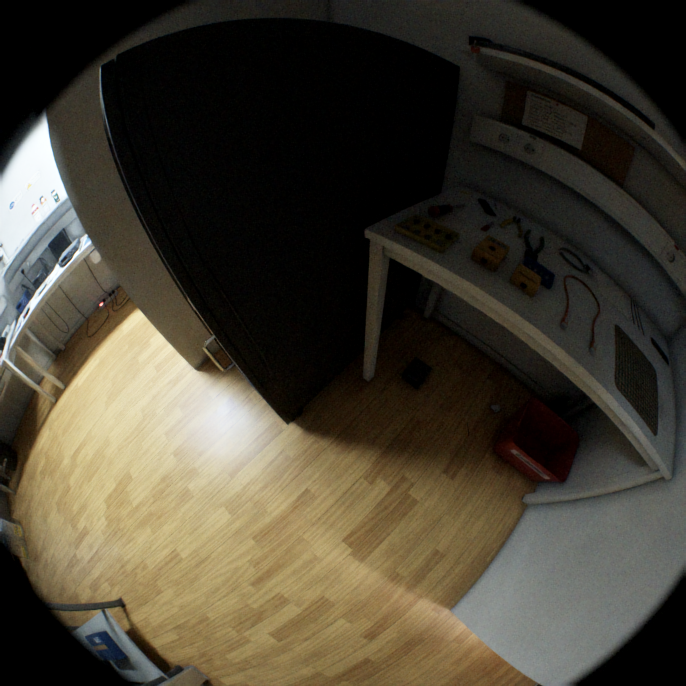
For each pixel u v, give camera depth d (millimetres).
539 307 413
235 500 906
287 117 260
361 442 1061
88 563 469
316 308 685
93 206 380
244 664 395
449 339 1344
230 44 90
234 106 191
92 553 535
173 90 108
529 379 1143
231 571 721
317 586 718
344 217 532
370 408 1143
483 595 566
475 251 459
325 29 127
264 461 1009
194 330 1103
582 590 217
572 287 460
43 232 647
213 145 220
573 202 485
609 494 407
